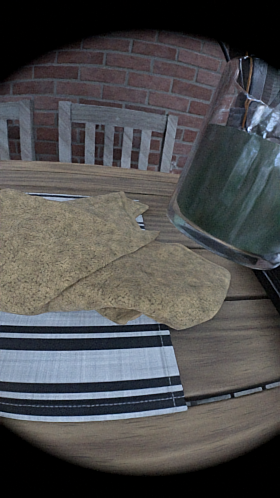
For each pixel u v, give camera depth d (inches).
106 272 6.30
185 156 44.57
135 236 8.18
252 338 6.79
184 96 36.56
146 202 14.55
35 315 6.08
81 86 33.16
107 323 6.31
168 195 16.37
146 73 33.22
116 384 4.93
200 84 35.32
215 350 6.26
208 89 36.00
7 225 6.23
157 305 5.58
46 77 30.94
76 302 5.58
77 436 3.95
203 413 4.74
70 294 5.62
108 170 19.25
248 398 5.14
